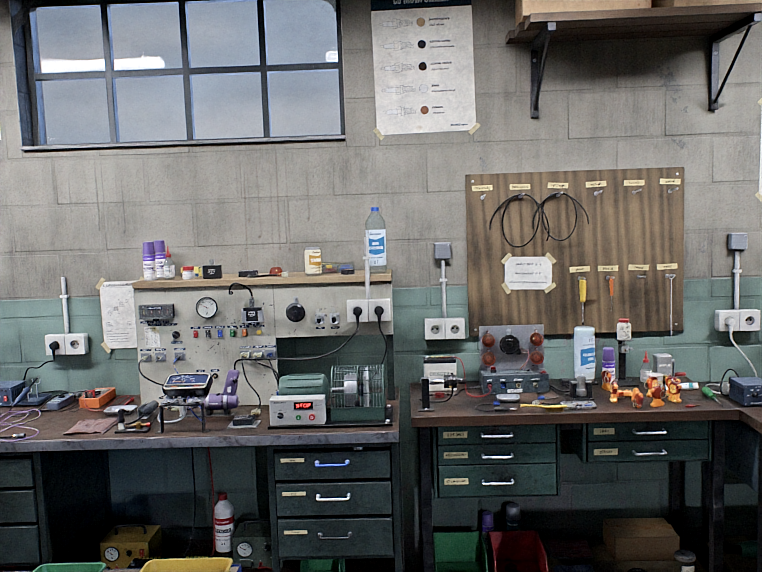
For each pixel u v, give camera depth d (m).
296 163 3.227
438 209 3.231
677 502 3.276
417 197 3.228
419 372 3.310
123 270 3.296
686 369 3.276
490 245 3.224
